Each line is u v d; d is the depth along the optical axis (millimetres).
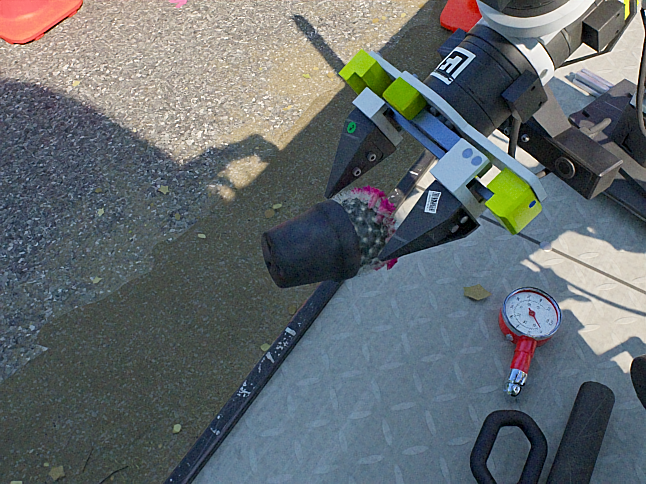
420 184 771
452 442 573
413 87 356
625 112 730
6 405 1612
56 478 1490
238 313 1769
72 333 1739
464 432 578
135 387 1635
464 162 329
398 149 2166
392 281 683
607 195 751
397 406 595
